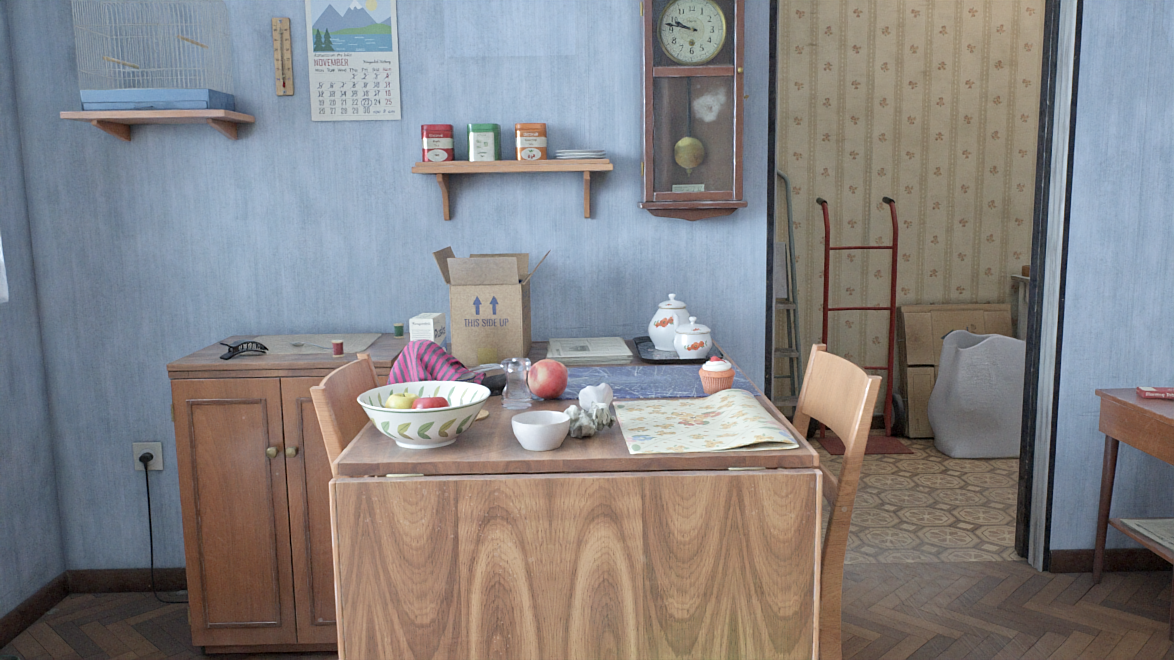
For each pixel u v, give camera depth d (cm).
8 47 259.2
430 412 154.5
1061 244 273.2
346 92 263.2
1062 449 282.7
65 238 268.6
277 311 272.7
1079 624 253.9
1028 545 296.5
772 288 273.9
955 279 449.0
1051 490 284.5
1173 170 270.6
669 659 156.6
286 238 269.6
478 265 227.9
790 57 432.3
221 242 269.5
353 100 263.6
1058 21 272.8
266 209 268.3
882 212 443.7
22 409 262.9
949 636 248.3
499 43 262.4
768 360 277.1
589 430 165.0
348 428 182.7
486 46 262.4
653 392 200.4
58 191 266.6
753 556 154.1
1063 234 272.8
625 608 155.1
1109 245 273.6
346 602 154.2
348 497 151.5
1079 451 282.9
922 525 328.7
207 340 273.7
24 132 264.0
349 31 260.8
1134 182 270.9
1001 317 443.5
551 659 156.3
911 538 316.9
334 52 261.6
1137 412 255.6
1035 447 289.5
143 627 260.5
